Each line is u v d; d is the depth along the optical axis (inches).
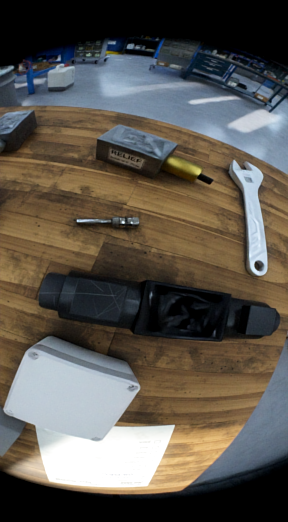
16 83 51.37
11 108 8.08
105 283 4.87
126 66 73.85
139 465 5.23
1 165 7.18
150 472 5.10
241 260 8.46
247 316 5.53
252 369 7.52
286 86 52.75
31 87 44.72
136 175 8.34
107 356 6.42
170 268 7.71
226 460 33.67
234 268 8.30
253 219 8.75
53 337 6.12
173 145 7.29
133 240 7.65
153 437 5.93
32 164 7.50
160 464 5.42
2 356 5.73
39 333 6.27
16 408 3.65
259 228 8.71
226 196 9.12
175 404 6.55
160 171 8.66
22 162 7.42
